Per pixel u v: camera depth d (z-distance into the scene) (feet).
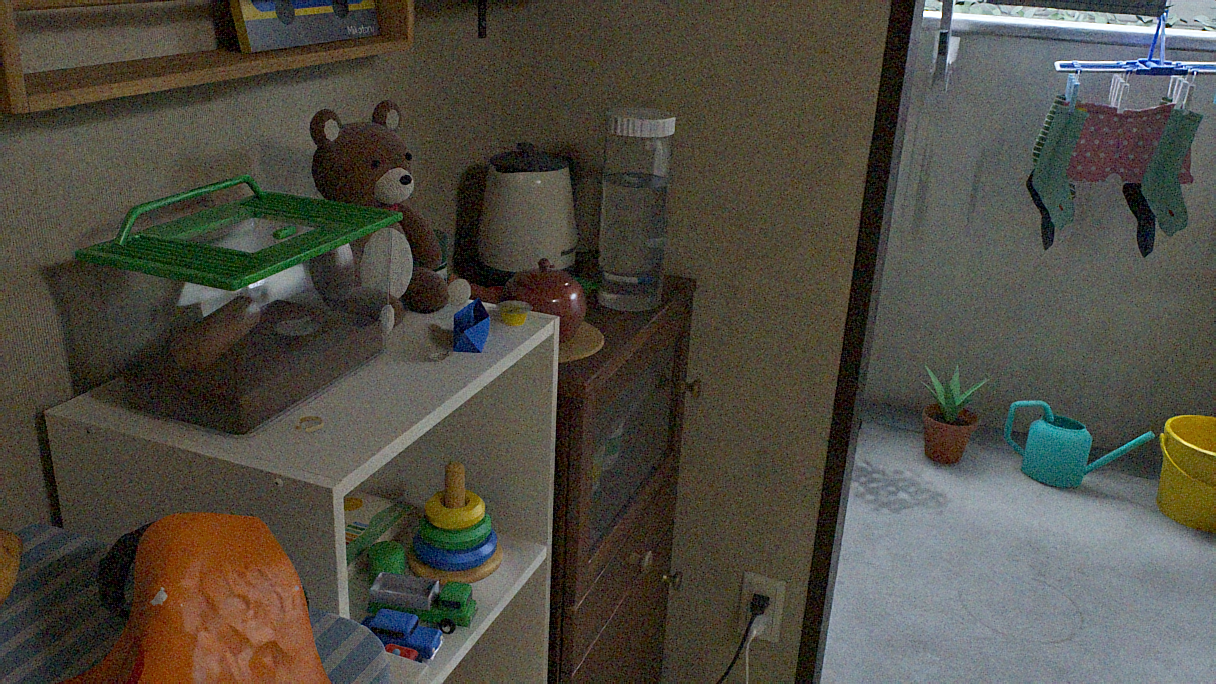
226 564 2.250
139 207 2.837
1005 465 9.106
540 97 5.181
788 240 4.950
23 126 2.773
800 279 4.992
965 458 9.192
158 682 1.974
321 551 2.693
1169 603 7.312
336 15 3.656
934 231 9.417
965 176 9.163
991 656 6.680
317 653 2.320
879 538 7.914
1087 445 8.649
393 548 3.819
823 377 5.113
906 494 8.553
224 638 2.132
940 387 9.139
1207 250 8.650
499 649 4.395
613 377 4.204
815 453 5.264
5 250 2.790
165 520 2.259
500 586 3.856
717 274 5.142
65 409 2.933
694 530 5.685
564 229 4.778
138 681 1.974
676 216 5.121
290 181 3.842
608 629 4.795
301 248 2.861
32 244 2.864
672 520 5.556
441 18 4.608
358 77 4.116
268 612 2.263
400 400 3.088
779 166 4.849
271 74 3.641
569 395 3.928
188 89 3.293
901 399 10.055
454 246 5.095
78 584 2.627
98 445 2.880
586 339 4.255
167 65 2.992
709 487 5.560
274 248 2.843
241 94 3.520
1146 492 8.777
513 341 3.555
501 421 4.000
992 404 9.742
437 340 3.531
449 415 4.084
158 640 2.022
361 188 3.438
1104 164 7.910
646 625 5.443
